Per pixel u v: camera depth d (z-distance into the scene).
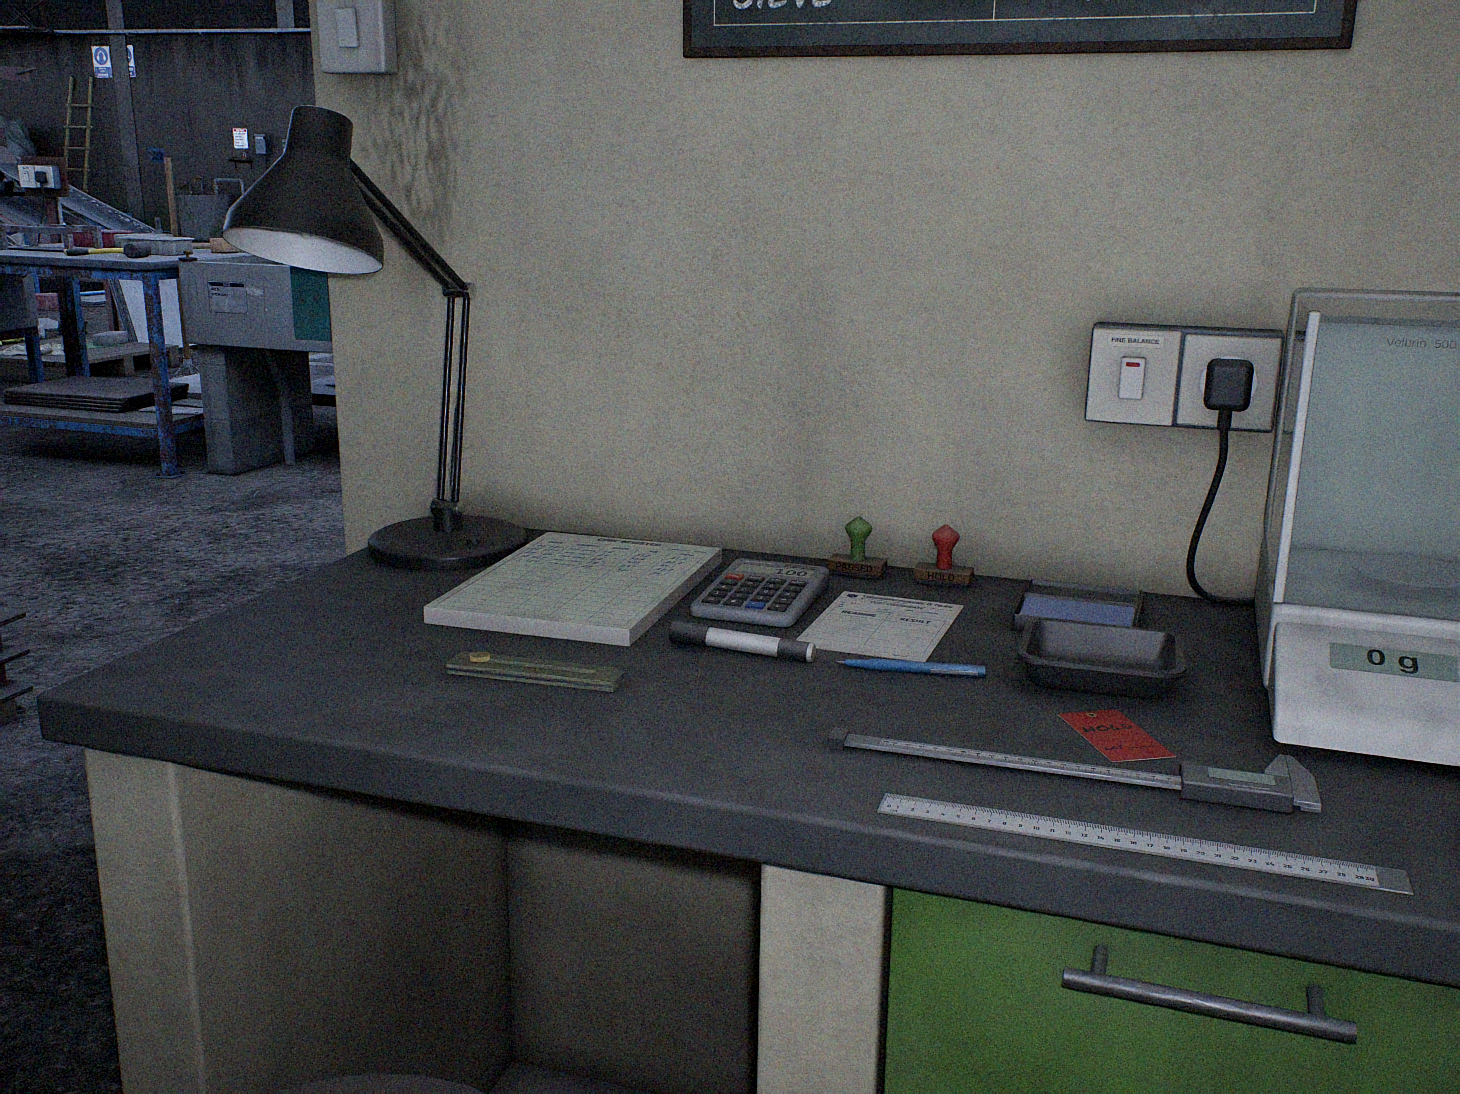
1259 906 0.824
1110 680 1.108
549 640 1.229
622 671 1.133
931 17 1.317
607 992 1.735
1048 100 1.310
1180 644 1.152
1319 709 1.007
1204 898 0.833
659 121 1.434
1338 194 1.254
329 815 1.343
